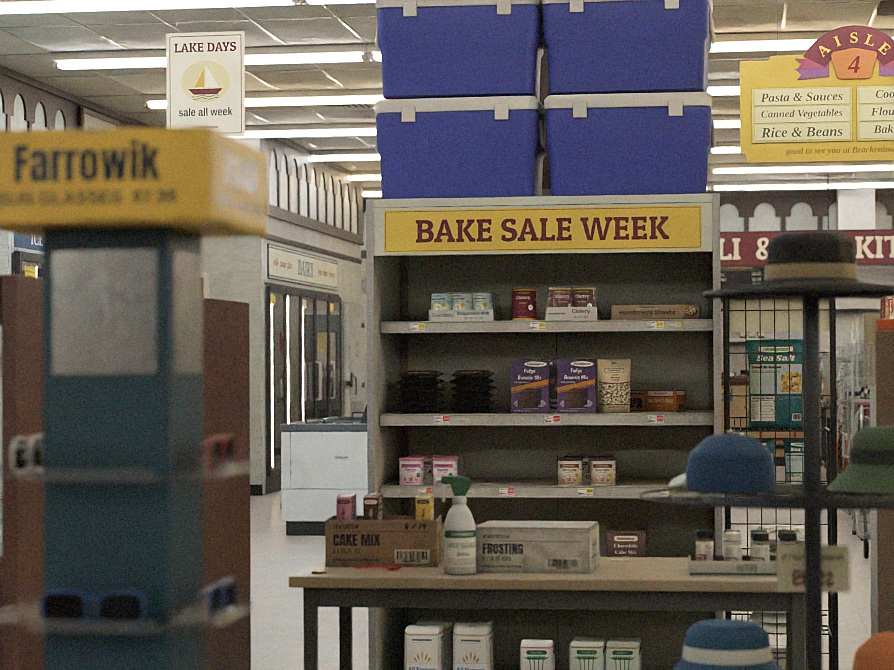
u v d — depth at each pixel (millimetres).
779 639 9651
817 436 3998
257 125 20248
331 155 22663
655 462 7626
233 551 5699
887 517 5321
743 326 7163
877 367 5329
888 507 3679
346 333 24731
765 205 28546
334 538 5615
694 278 7614
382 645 7302
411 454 7755
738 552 5334
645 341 7637
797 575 4035
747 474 4067
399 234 7151
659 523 7622
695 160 7235
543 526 5451
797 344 7371
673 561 5716
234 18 14036
